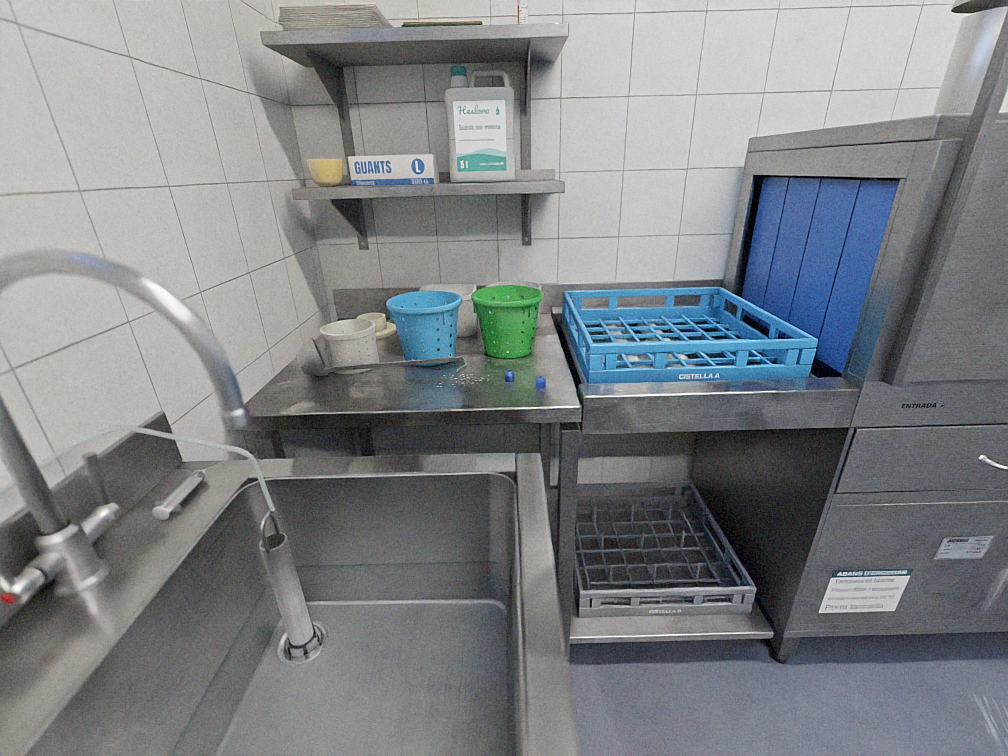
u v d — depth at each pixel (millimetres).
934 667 1335
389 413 971
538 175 1445
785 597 1249
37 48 626
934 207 814
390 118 1392
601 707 1259
